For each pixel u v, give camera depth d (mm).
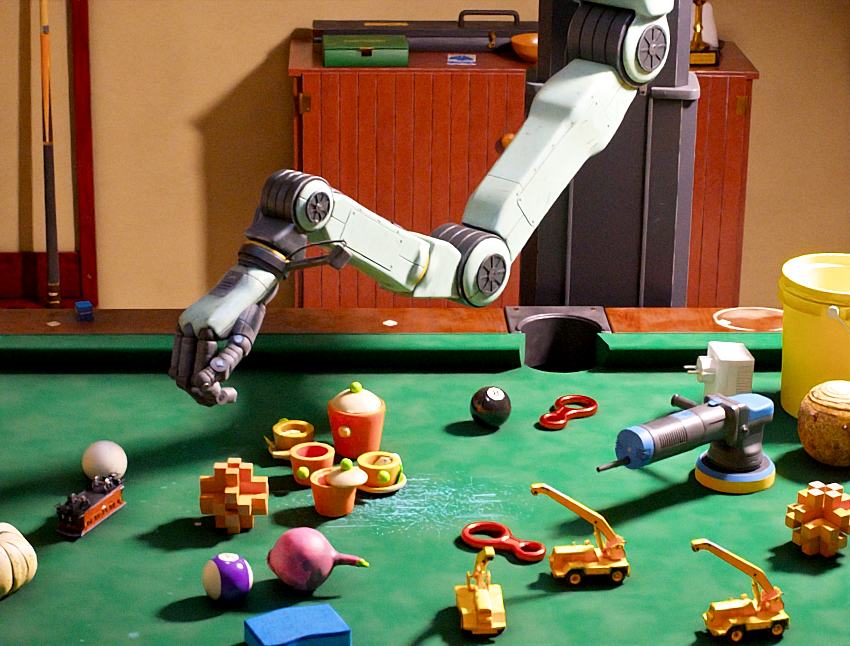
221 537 2478
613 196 3139
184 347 2436
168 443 2739
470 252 2731
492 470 2676
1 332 2999
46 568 2390
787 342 2833
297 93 4655
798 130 5079
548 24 3063
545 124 2831
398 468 2604
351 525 2516
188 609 2305
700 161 4734
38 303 5083
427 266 2681
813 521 2432
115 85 4958
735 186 4759
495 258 2752
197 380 2388
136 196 5057
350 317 3081
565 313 3099
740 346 2845
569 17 3053
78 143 4983
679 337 3024
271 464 2682
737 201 4772
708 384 2852
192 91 4973
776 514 2560
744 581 2389
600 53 2866
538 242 3170
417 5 4927
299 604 2322
